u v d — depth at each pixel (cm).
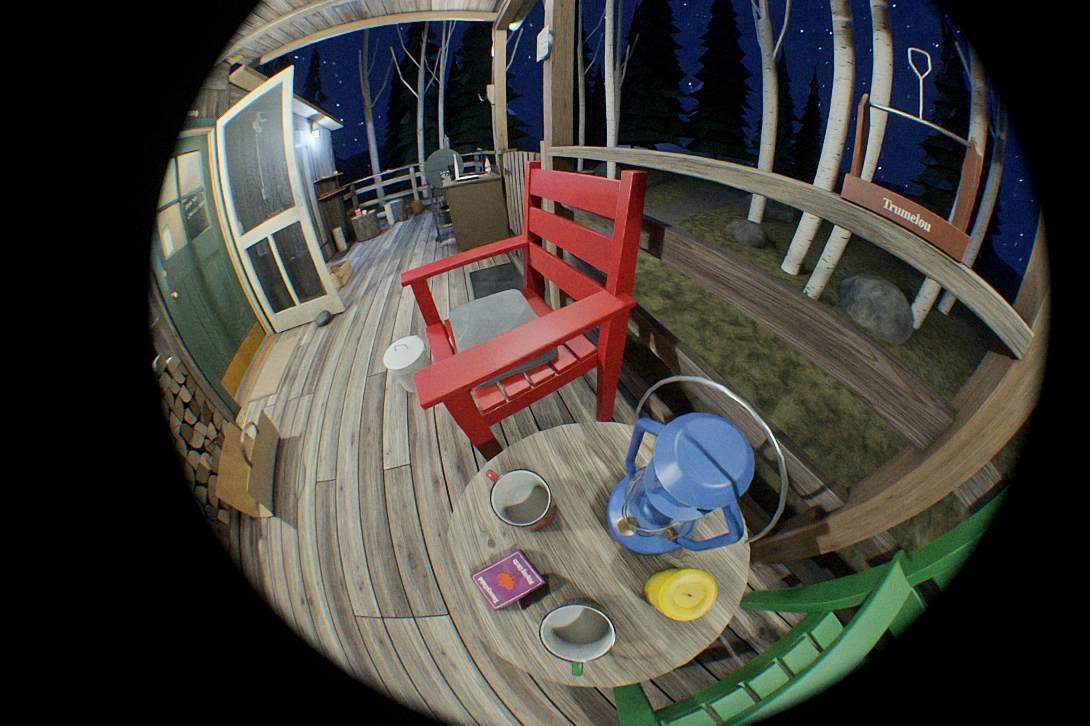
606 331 71.6
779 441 42.7
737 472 14.6
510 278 196.6
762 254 261.4
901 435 18.5
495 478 29.8
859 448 72.0
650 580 21.2
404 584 33.4
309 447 60.5
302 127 140.6
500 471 36.5
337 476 56.7
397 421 88.1
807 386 109.5
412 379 98.5
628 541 25.0
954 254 9.4
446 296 174.3
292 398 77.1
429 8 93.9
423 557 44.7
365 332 134.6
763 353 133.0
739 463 15.2
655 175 822.8
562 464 38.7
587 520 30.6
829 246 155.5
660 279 202.7
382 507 54.7
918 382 17.2
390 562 38.2
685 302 176.3
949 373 84.0
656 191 541.4
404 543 46.5
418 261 227.1
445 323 85.1
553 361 73.1
